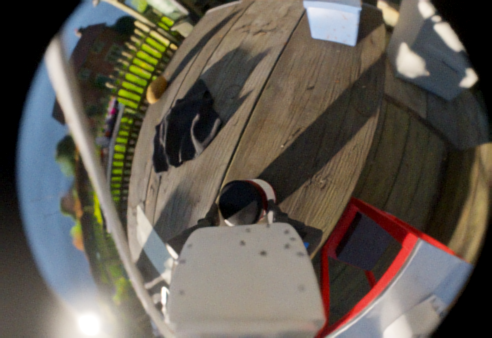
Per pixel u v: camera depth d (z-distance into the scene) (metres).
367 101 0.179
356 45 0.177
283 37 0.243
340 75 0.197
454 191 0.304
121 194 2.111
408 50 0.345
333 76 0.203
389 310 0.102
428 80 0.408
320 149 0.214
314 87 0.218
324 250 0.690
